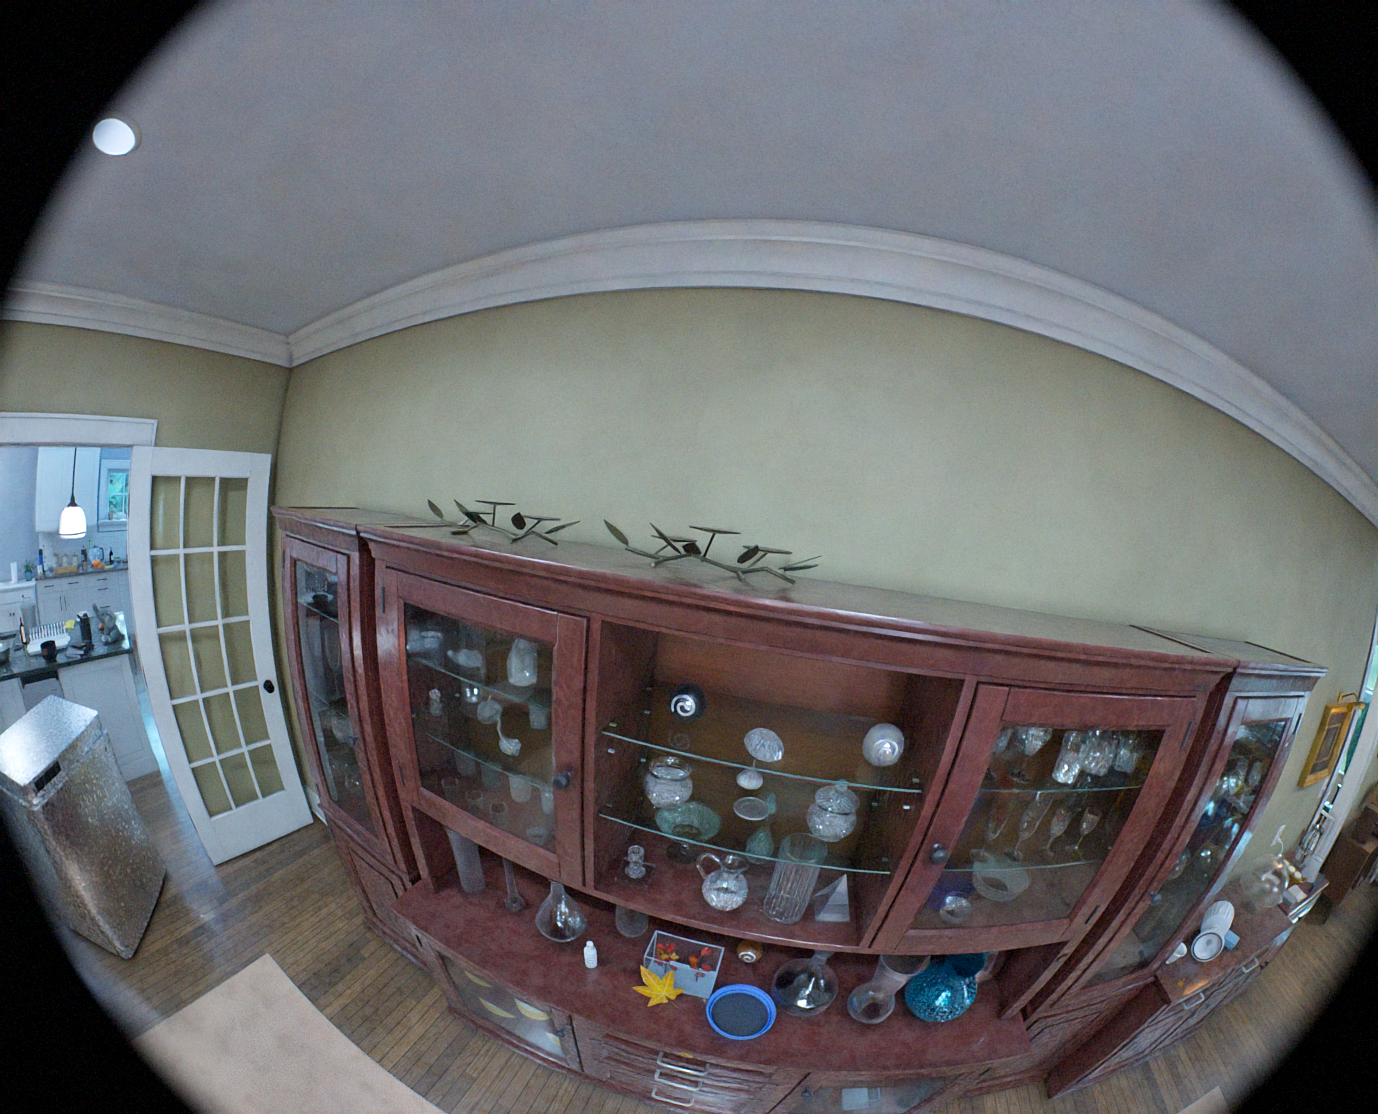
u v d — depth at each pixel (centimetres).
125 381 46.8
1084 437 77.6
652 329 98.4
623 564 76.7
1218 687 45.7
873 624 56.3
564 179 66.8
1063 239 54.6
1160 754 47.7
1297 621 54.4
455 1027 81.1
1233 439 62.4
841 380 90.1
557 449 105.9
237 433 117.7
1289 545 55.7
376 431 122.3
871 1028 64.0
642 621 66.5
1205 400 64.0
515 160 58.3
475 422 111.4
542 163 60.5
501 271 99.9
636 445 101.2
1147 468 73.3
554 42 29.8
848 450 91.1
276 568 148.6
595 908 104.8
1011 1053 42.7
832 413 91.2
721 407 96.3
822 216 74.8
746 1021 69.0
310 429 134.6
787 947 96.7
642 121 50.5
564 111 46.3
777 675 94.7
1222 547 66.8
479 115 43.0
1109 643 50.3
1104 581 78.8
